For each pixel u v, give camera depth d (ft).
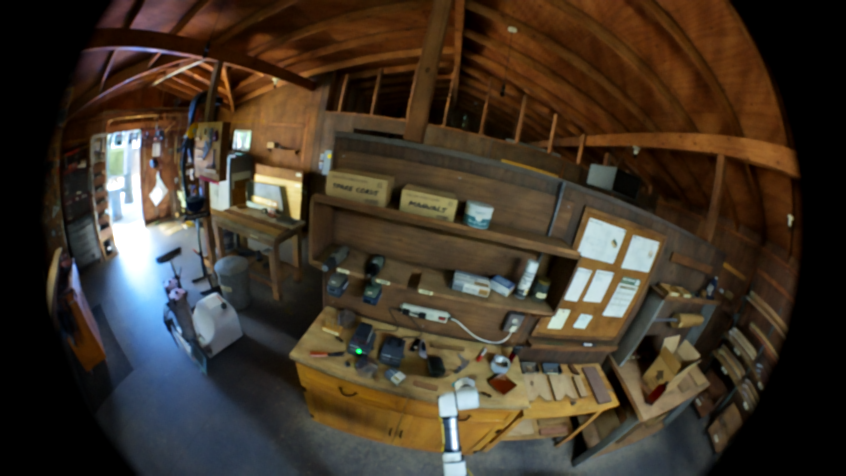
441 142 12.171
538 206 3.495
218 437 2.423
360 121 12.270
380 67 12.249
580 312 3.945
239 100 11.547
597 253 3.574
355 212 3.892
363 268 3.531
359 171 3.424
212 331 4.640
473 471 3.433
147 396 1.814
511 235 3.191
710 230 2.960
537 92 9.801
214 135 5.613
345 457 3.417
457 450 1.778
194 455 1.492
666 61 2.704
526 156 11.741
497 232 3.194
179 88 7.543
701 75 1.880
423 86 3.265
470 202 3.255
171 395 2.506
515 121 18.009
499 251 3.781
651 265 3.460
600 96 7.025
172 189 10.701
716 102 1.953
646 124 5.710
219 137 5.769
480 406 2.979
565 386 3.666
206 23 3.438
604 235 3.467
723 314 3.802
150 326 3.831
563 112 11.107
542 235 3.549
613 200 3.313
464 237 3.786
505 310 4.085
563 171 11.625
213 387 3.643
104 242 4.473
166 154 9.429
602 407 2.984
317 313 8.075
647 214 3.250
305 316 7.733
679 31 1.469
